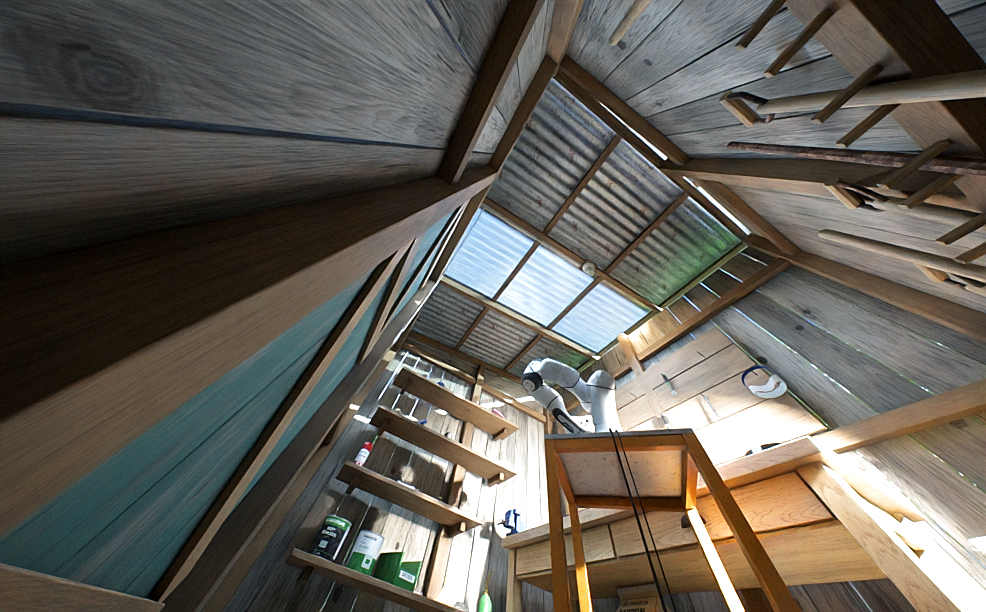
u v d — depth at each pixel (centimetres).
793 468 79.7
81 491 22.4
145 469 28.3
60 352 10.6
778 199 118.6
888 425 99.7
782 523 76.4
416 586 146.0
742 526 53.9
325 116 23.9
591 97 149.1
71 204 12.6
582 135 172.2
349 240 26.7
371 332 102.9
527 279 242.0
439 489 187.8
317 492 152.4
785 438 120.3
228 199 19.8
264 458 60.5
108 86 11.7
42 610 23.0
